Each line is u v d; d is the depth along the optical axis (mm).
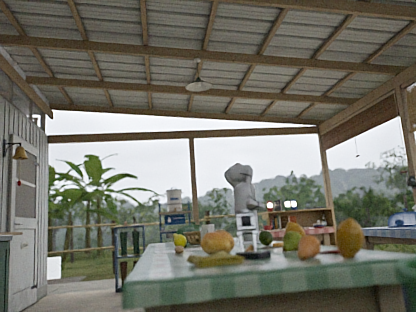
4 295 2747
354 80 5232
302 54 4483
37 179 5429
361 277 973
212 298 917
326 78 5184
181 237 2213
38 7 3650
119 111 6420
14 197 4531
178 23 3874
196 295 913
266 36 4089
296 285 949
